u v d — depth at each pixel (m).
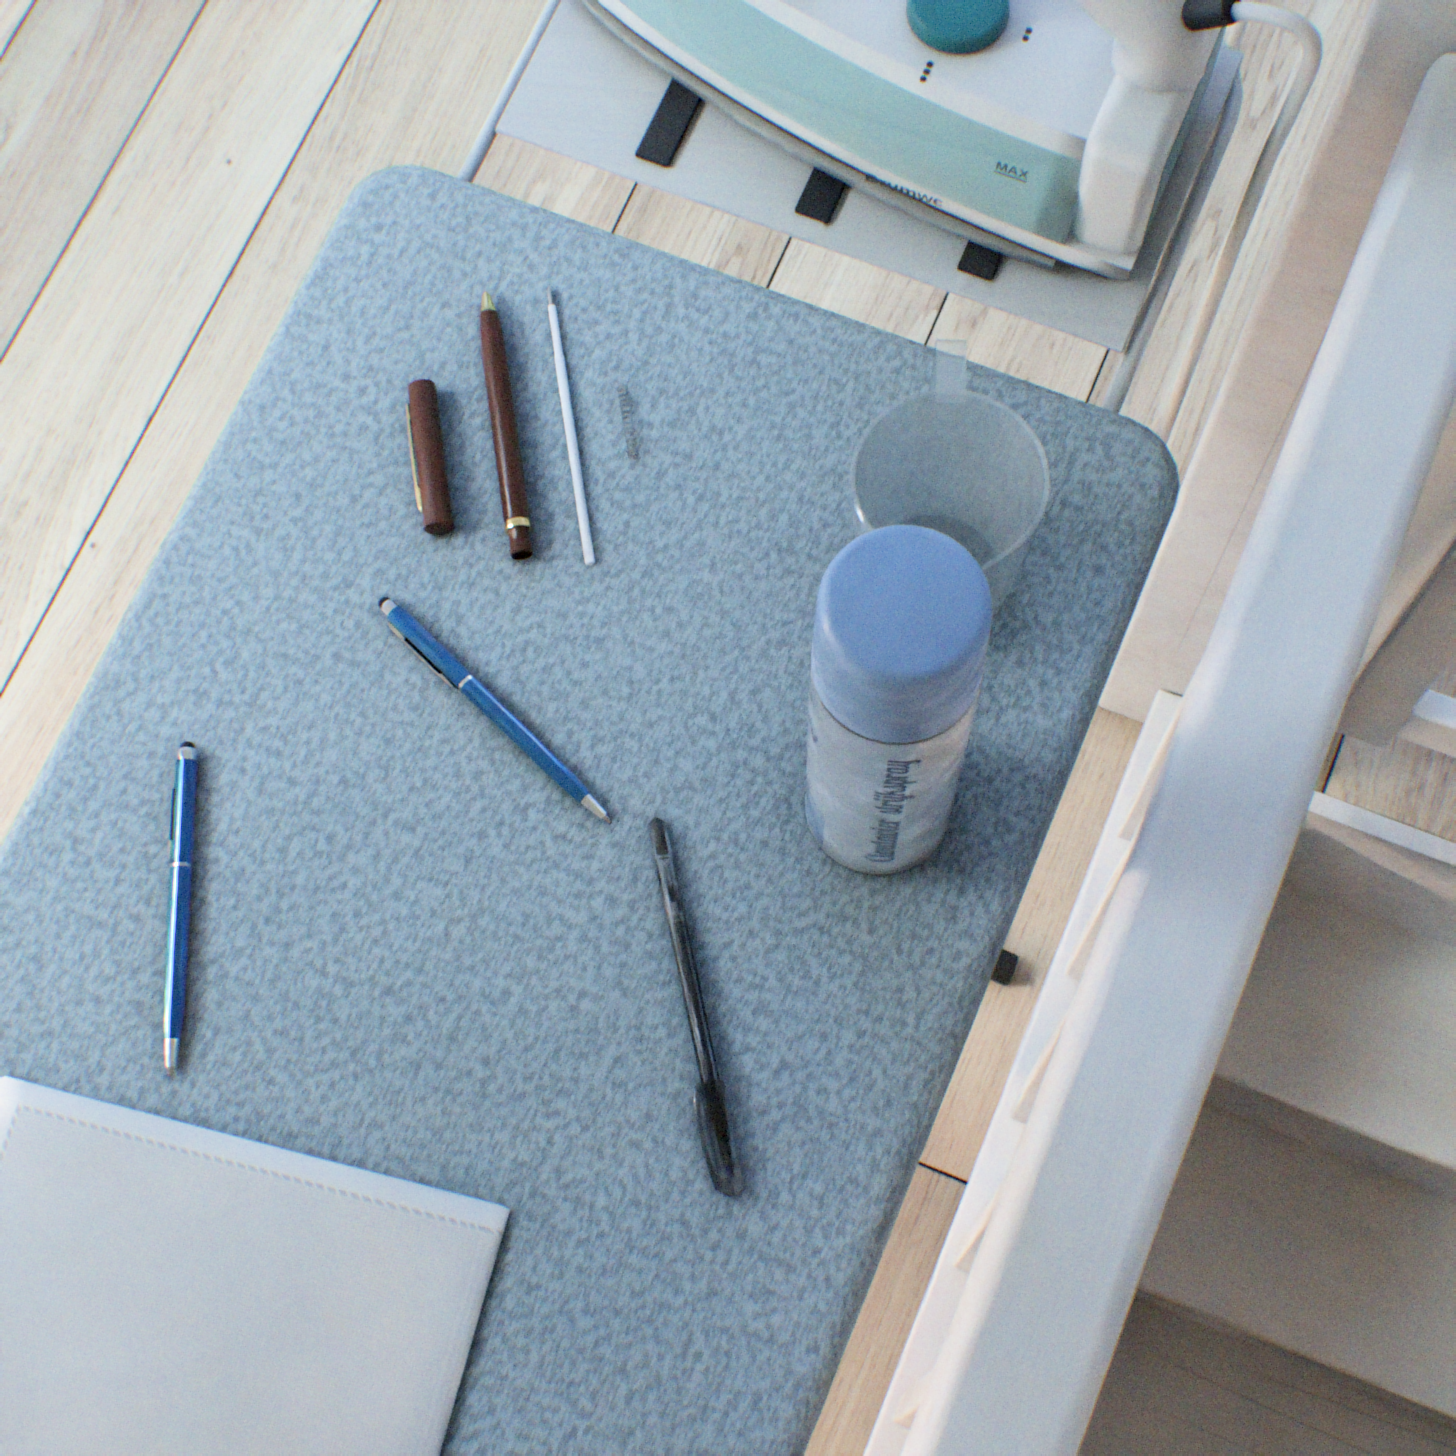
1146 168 0.916
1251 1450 2.263
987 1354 0.822
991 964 0.902
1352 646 0.904
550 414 0.975
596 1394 0.849
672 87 1.033
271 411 0.978
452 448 0.971
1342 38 2.069
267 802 0.923
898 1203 0.875
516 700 0.935
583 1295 0.861
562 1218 0.870
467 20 2.094
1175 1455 2.263
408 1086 0.886
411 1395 0.845
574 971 0.899
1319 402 0.937
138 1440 0.843
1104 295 0.999
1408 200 0.964
